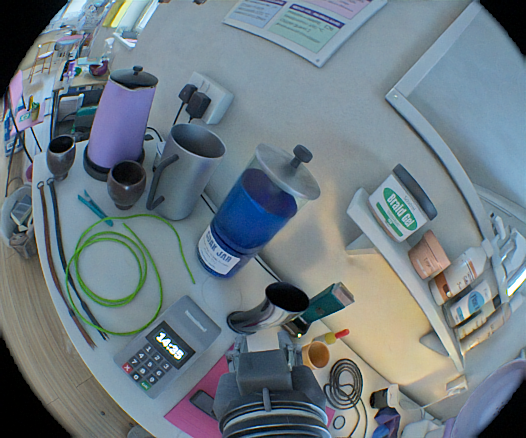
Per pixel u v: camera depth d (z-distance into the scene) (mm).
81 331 142
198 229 425
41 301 364
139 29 744
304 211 415
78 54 829
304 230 428
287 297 312
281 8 265
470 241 253
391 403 278
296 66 323
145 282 277
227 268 345
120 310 217
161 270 312
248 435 53
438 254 217
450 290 218
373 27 217
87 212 260
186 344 223
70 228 217
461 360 189
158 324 219
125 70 234
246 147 434
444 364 317
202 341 231
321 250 423
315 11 240
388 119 283
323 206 393
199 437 137
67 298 156
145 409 131
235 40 353
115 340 181
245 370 95
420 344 354
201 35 384
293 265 468
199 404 175
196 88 393
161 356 191
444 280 232
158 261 318
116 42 649
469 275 195
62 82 366
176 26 407
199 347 225
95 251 239
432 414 352
